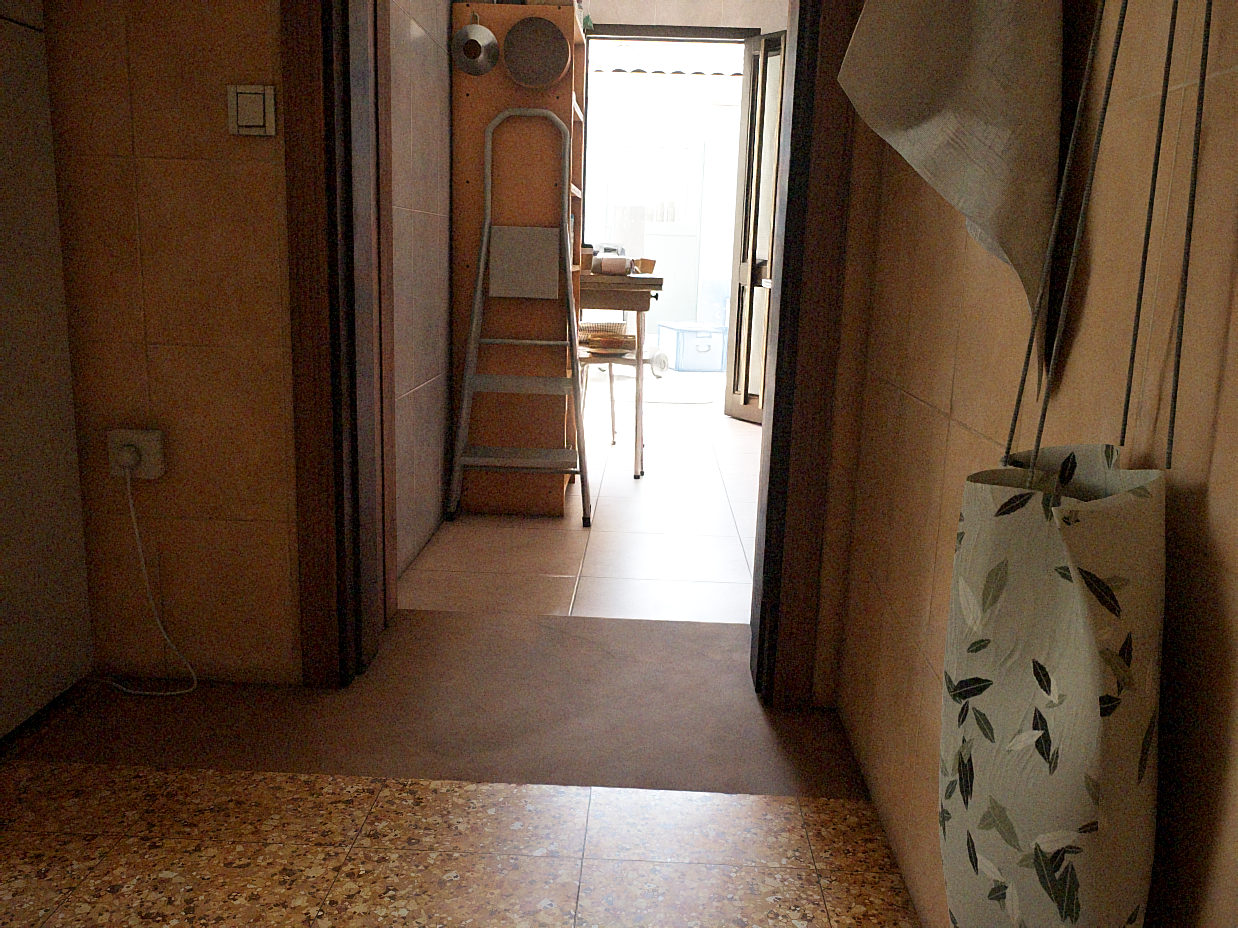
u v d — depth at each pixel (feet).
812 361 6.020
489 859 4.784
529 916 4.385
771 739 6.066
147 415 6.264
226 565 6.448
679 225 33.504
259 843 4.849
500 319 10.581
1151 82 2.642
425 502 9.726
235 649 6.563
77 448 6.322
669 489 12.401
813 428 6.101
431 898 4.484
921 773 4.515
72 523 6.118
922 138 3.105
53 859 4.672
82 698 6.300
